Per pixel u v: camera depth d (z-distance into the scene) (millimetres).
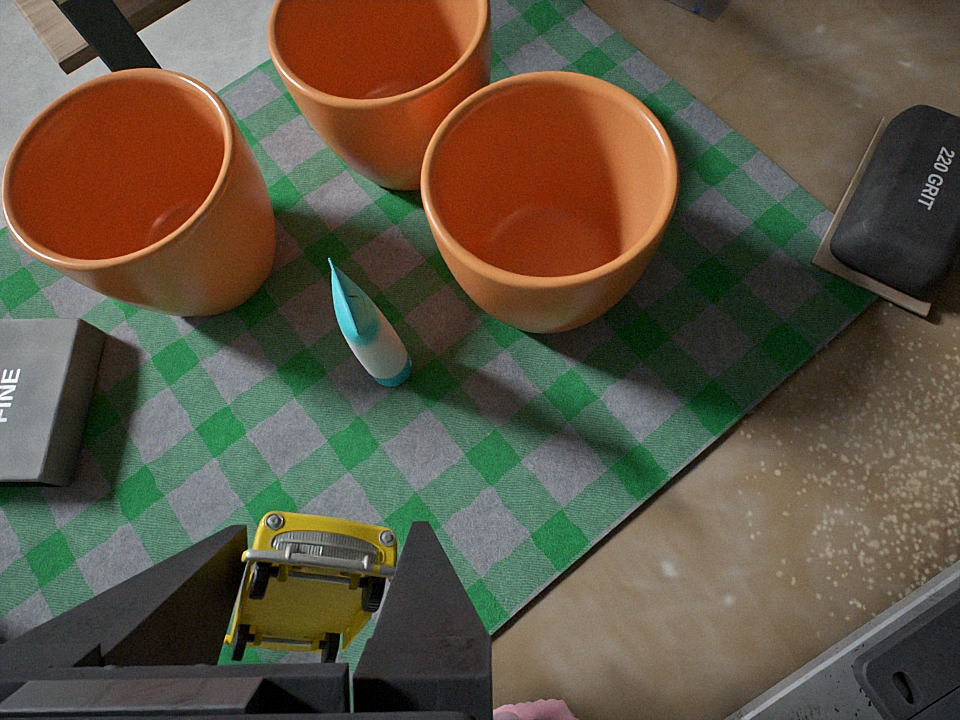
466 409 356
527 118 331
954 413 341
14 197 309
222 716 95
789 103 417
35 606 337
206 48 1470
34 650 122
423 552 174
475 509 338
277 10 337
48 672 108
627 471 340
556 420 352
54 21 734
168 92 336
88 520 351
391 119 320
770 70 427
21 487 361
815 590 316
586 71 433
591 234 379
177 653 154
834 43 431
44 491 359
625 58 434
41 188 329
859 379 351
